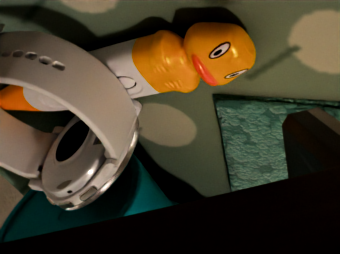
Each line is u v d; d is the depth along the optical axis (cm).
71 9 21.1
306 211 6.7
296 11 18.9
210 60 19.1
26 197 27.9
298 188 7.2
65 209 23.3
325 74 20.8
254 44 20.5
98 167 21.9
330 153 11.0
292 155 13.3
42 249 7.0
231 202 7.2
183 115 24.5
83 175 21.9
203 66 19.2
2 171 31.7
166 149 26.6
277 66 21.1
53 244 7.1
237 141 24.5
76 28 21.8
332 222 6.4
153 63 20.1
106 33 21.7
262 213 6.8
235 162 25.6
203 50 19.0
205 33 18.9
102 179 21.8
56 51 19.9
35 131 25.7
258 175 26.0
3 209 39.6
